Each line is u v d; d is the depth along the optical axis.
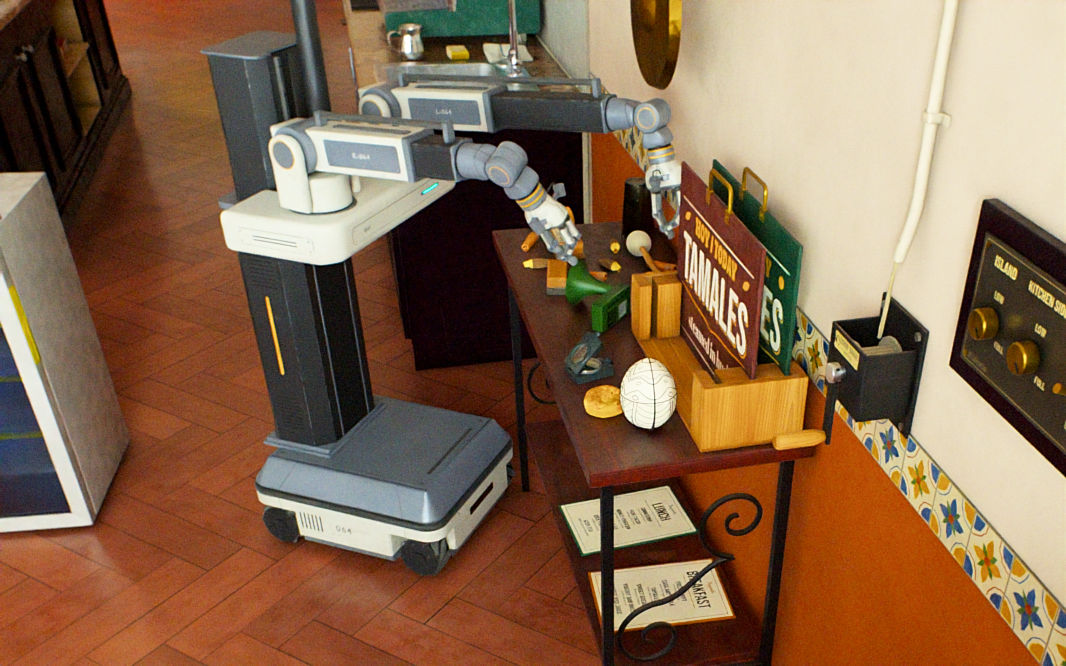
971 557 1.451
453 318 3.656
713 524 2.663
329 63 7.190
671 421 1.968
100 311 4.024
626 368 2.131
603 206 3.363
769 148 1.957
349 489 2.734
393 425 2.933
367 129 2.152
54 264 2.804
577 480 2.782
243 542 2.905
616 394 1.999
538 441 2.932
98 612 2.656
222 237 4.653
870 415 1.548
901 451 1.608
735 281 1.856
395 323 4.024
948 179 1.380
